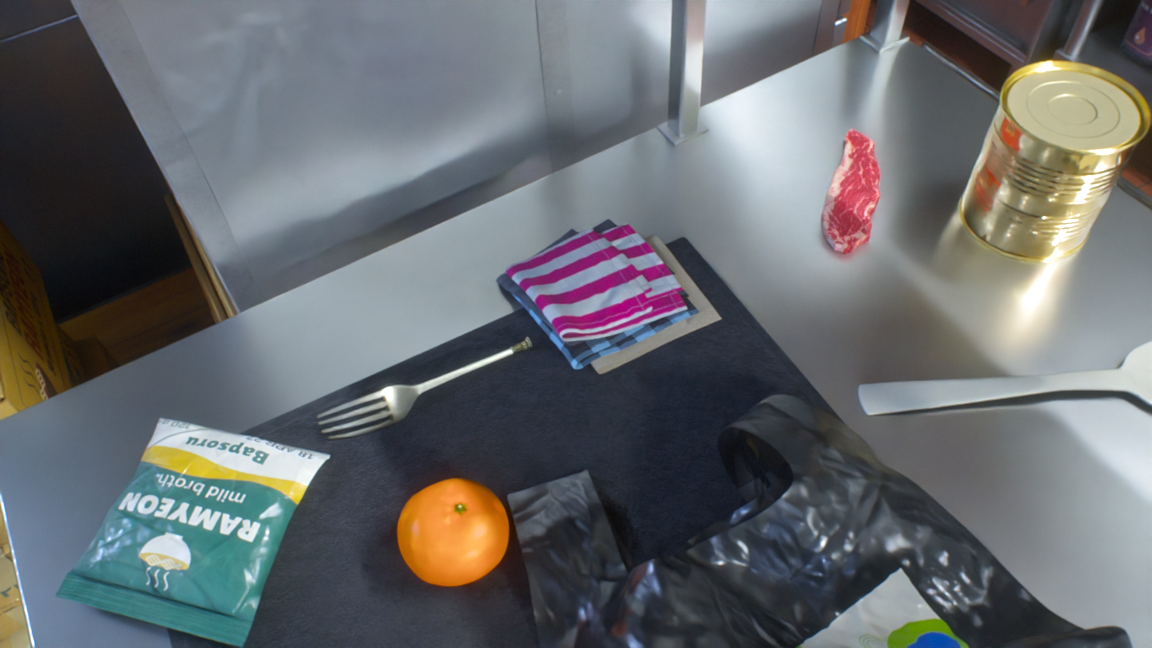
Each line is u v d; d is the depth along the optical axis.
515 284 0.742
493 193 0.878
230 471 0.631
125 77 0.622
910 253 0.756
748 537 0.580
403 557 0.589
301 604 0.601
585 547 0.600
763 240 0.774
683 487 0.635
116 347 1.702
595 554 0.599
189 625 0.586
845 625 0.573
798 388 0.679
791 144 0.844
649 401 0.680
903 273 0.744
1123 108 0.682
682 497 0.631
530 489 0.639
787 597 0.582
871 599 0.578
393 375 0.708
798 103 0.878
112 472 0.675
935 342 0.701
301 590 0.607
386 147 0.776
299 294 0.769
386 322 0.745
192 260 1.109
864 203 0.780
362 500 0.644
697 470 0.643
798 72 0.906
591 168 0.840
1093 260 0.740
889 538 0.584
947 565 0.585
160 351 0.741
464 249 0.789
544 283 0.728
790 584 0.583
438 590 0.601
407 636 0.584
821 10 0.941
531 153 0.868
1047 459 0.636
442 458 0.661
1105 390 0.666
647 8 0.821
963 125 0.846
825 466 0.593
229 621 0.585
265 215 0.760
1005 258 0.747
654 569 0.551
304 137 0.728
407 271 0.777
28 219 1.700
